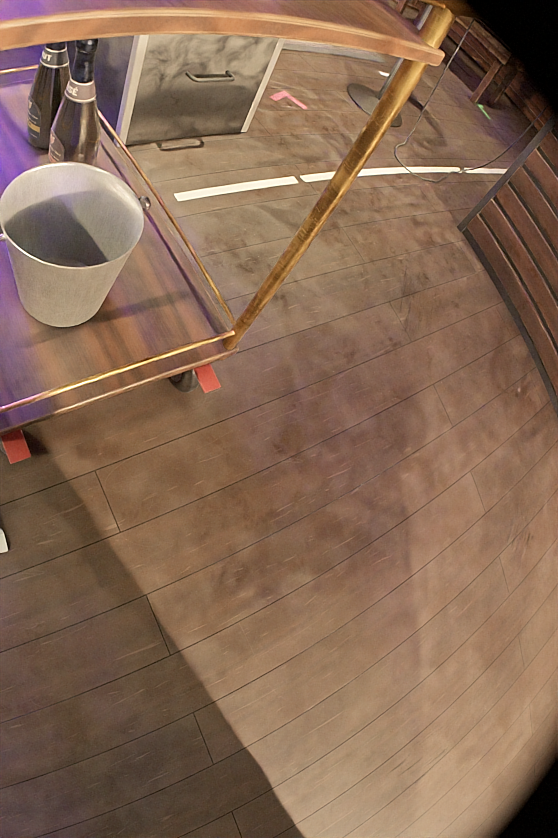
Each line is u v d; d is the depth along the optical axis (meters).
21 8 0.208
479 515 0.982
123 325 0.845
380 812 0.763
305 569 0.929
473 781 0.769
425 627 0.897
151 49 0.931
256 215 1.184
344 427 1.024
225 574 0.920
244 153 1.258
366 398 1.049
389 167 1.327
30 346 0.824
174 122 1.188
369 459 1.006
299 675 0.865
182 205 1.173
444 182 1.354
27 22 0.206
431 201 1.303
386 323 1.119
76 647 0.870
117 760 0.809
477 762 0.786
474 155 1.469
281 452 0.998
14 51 1.355
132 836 0.760
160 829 0.765
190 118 1.186
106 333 0.838
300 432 1.013
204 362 0.840
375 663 0.873
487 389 1.093
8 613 0.881
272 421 1.017
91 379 0.760
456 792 0.764
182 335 0.846
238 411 1.018
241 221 1.173
